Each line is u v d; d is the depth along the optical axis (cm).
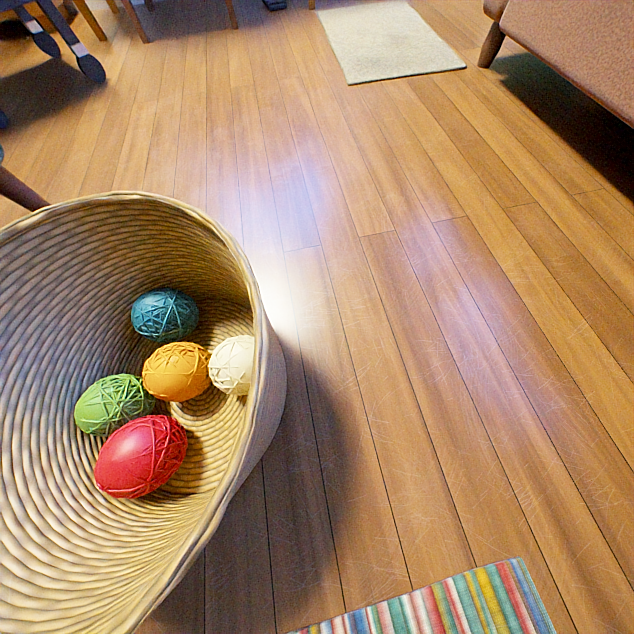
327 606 25.1
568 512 27.4
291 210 49.9
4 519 19.4
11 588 16.0
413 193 50.4
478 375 34.3
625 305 37.7
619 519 27.0
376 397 33.6
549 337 36.1
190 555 11.9
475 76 69.6
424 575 25.8
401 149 56.8
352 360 36.0
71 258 27.1
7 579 16.4
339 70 74.9
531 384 33.4
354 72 72.7
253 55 82.3
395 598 25.0
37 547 18.9
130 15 84.4
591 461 29.4
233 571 26.6
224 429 32.2
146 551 19.3
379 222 47.4
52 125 68.8
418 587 25.4
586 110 60.1
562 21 46.7
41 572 17.4
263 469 30.6
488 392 33.2
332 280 42.2
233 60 81.4
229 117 66.3
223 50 85.2
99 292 31.1
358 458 30.6
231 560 27.0
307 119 64.1
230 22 96.2
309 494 29.3
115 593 15.2
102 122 68.2
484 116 61.0
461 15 88.7
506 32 57.8
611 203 46.8
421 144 57.3
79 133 66.3
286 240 46.5
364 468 30.1
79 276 28.6
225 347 29.1
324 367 35.8
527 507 27.8
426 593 24.8
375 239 45.6
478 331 37.0
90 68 75.1
